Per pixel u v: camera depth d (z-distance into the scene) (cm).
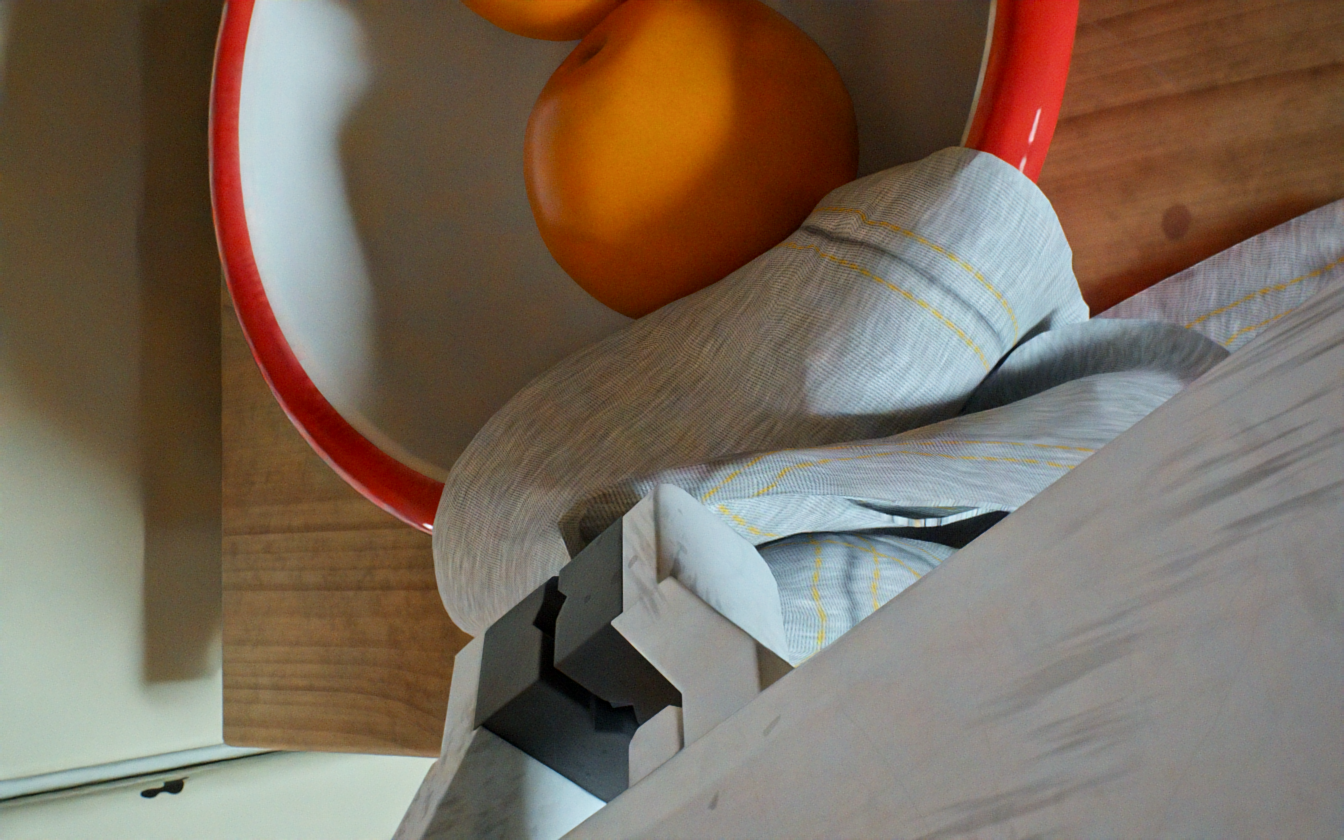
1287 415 6.3
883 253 20.8
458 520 24.8
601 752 13.0
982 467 16.5
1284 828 5.2
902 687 7.2
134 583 44.0
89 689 42.2
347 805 51.2
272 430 39.3
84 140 43.9
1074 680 6.4
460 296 33.3
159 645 44.6
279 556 38.7
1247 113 25.7
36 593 40.9
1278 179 25.4
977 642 7.0
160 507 45.1
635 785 8.7
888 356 20.4
